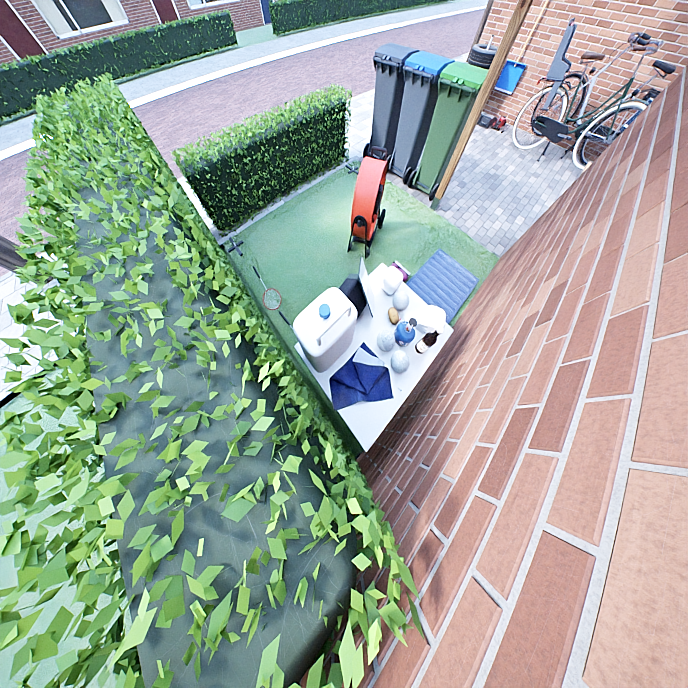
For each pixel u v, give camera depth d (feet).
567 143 10.118
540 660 0.485
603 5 7.365
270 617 0.796
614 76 8.001
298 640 0.767
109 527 0.777
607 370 0.869
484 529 0.878
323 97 7.307
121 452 0.981
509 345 1.913
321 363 2.392
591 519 0.590
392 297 3.334
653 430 0.597
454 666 0.619
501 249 6.940
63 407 1.053
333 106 7.470
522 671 0.497
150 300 1.517
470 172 9.146
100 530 0.904
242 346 1.486
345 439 4.662
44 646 0.705
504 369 1.683
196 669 0.721
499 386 1.575
